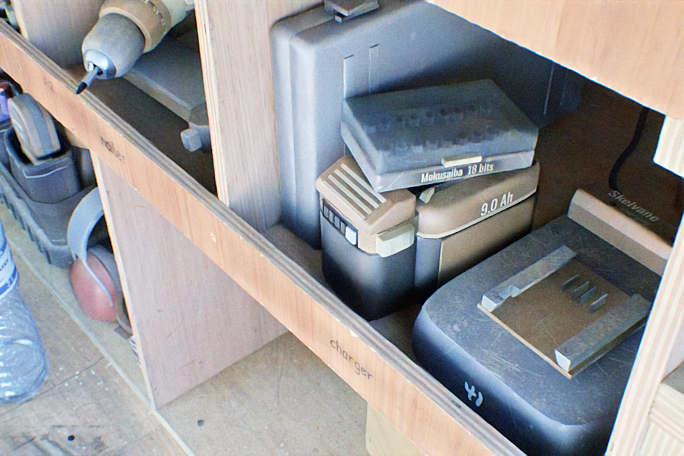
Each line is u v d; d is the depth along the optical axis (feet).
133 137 2.164
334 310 1.702
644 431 1.213
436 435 1.576
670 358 1.108
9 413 3.368
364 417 3.274
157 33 2.394
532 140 1.726
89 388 3.458
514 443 1.578
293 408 3.309
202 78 2.337
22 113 3.465
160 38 2.427
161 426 3.315
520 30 0.999
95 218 3.310
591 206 1.846
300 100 1.768
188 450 3.181
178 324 3.146
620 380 1.558
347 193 1.720
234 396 3.355
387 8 1.787
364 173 1.730
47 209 3.654
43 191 3.598
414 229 1.735
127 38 2.320
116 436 3.281
